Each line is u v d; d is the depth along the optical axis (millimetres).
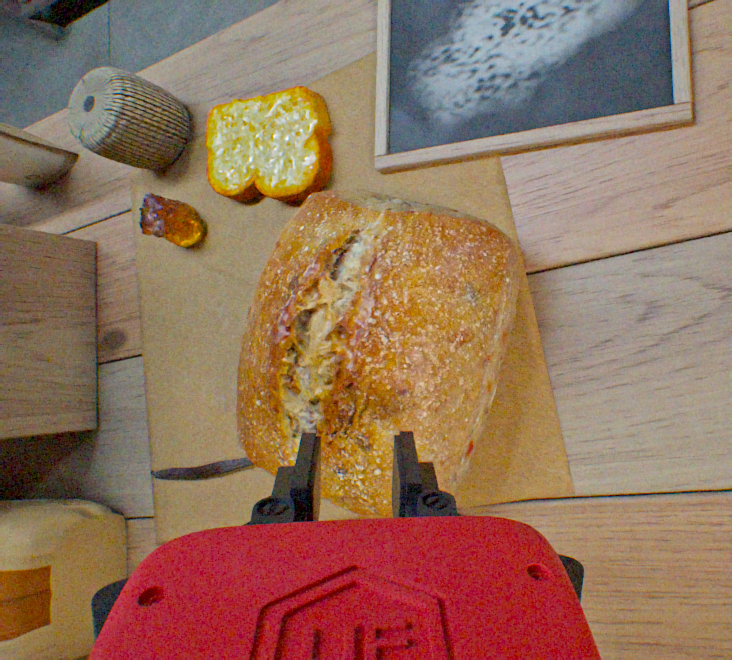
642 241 344
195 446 475
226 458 460
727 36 337
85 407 522
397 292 305
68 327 522
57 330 513
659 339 333
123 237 546
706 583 309
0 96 2224
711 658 304
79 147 593
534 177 378
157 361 506
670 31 344
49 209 602
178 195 520
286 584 123
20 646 419
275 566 128
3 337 474
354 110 447
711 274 326
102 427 527
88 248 553
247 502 445
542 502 351
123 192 554
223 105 484
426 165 413
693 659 307
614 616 326
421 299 305
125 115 468
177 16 1831
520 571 133
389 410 302
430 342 303
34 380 489
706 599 308
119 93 464
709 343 322
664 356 331
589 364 349
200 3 1792
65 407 507
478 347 317
